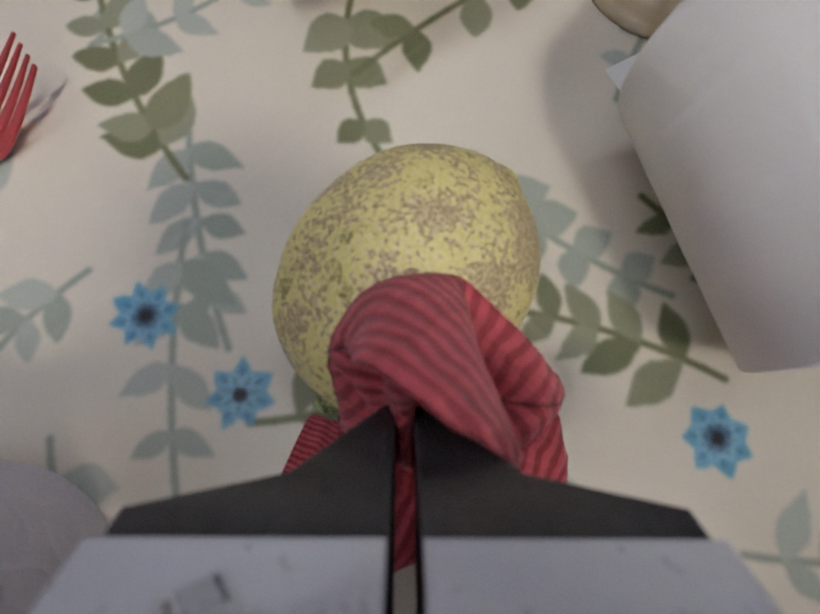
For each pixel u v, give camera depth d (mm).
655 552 62
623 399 197
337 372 134
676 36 137
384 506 73
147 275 204
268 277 205
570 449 192
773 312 132
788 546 186
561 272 207
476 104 223
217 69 225
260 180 214
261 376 196
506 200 147
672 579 59
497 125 221
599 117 222
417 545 86
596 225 212
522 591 57
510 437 97
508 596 57
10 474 169
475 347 107
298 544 63
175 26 229
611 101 224
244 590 57
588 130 221
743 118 126
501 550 63
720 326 163
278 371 197
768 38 118
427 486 80
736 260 139
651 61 147
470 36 230
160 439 191
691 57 134
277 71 225
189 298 203
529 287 152
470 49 229
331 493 77
